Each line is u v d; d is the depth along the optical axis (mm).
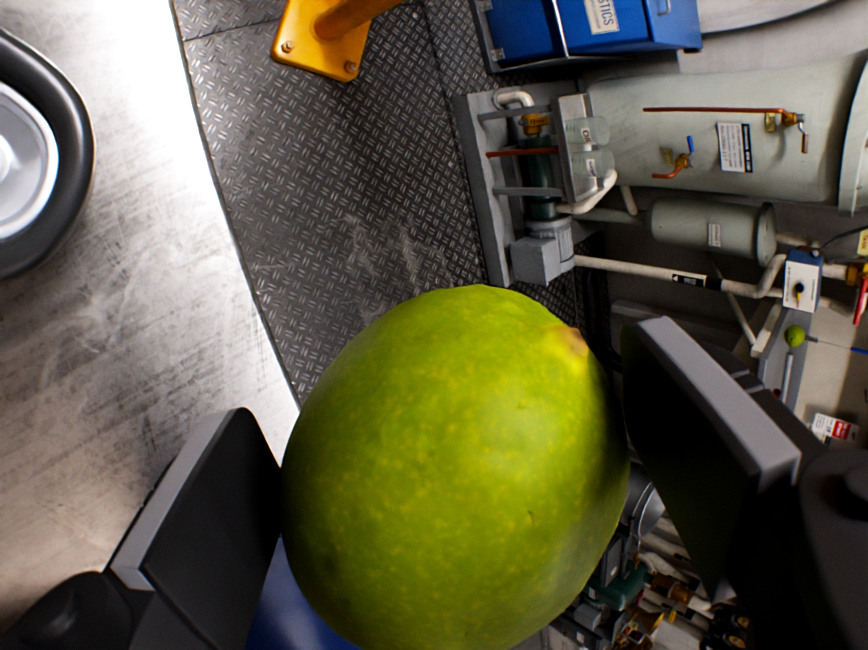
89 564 139
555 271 1353
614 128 1140
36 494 124
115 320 137
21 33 98
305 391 1175
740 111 769
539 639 2497
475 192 1367
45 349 121
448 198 1333
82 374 131
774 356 952
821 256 785
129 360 143
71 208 87
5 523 118
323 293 1151
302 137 1022
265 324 175
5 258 79
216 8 797
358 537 52
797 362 1149
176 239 146
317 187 1077
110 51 112
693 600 1604
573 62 1295
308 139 1032
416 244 1298
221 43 834
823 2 867
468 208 1389
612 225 1833
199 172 145
